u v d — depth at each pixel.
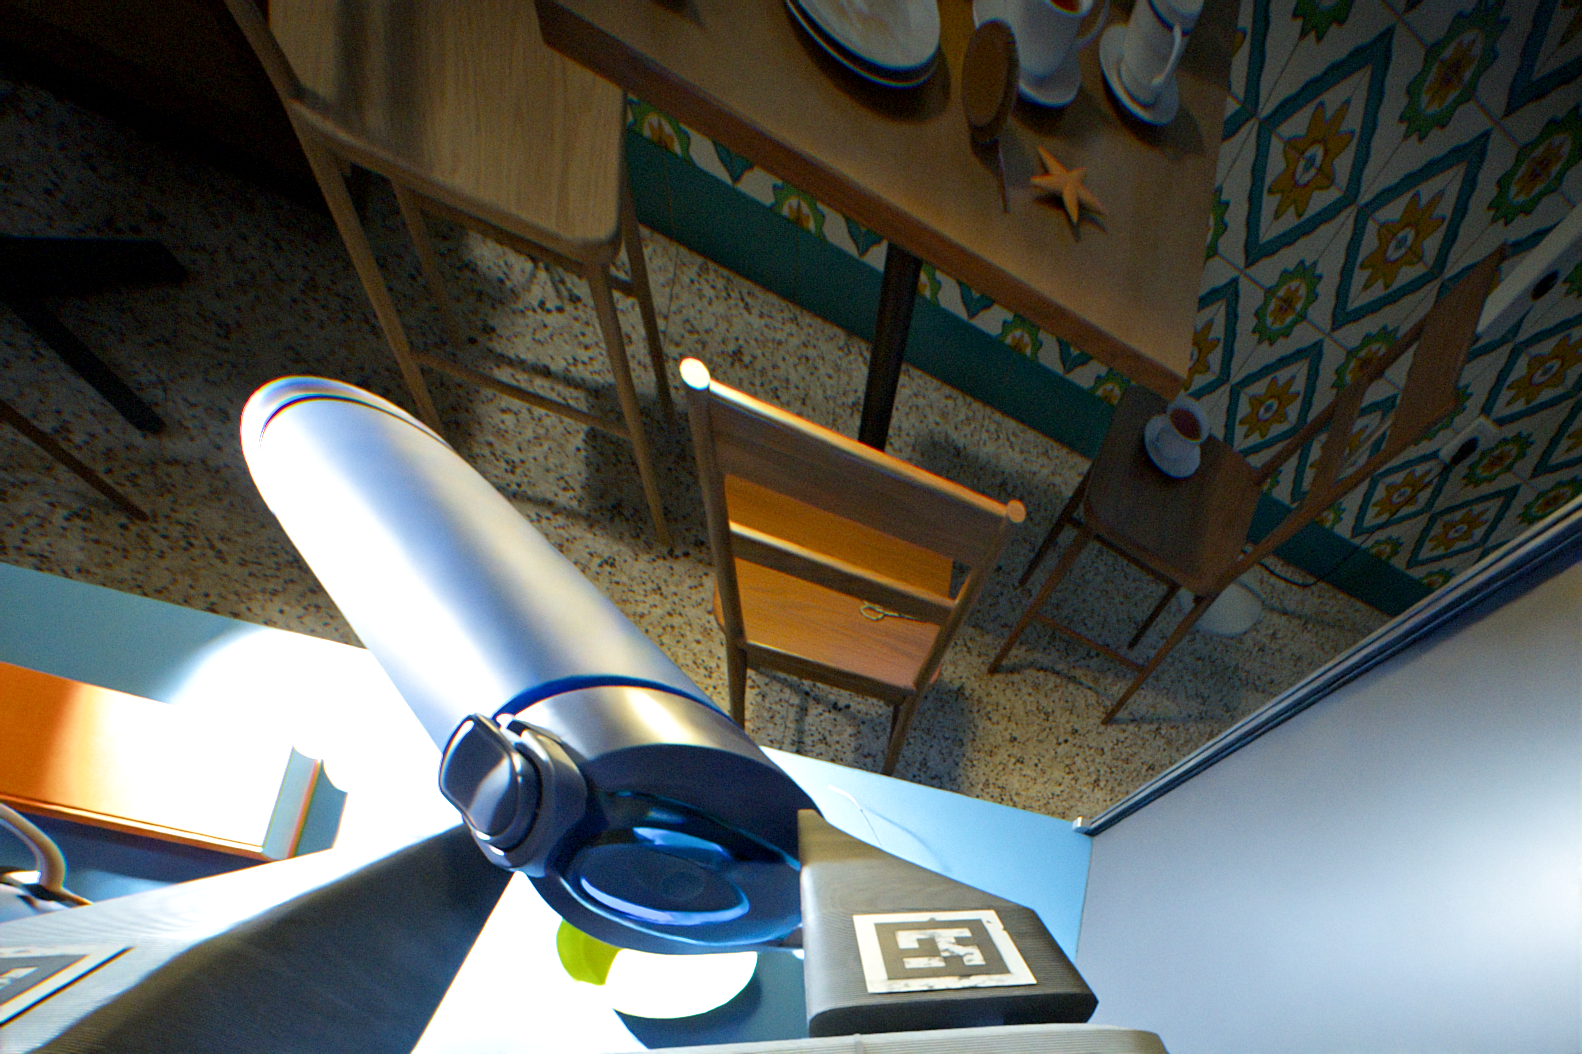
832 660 0.839
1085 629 1.466
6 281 0.803
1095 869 0.693
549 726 0.084
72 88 0.827
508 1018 0.518
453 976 0.082
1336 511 1.503
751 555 0.645
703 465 0.529
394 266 0.972
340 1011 0.062
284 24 0.601
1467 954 0.309
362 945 0.067
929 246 0.575
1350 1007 0.368
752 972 0.557
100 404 0.875
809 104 0.518
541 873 0.083
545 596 0.100
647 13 0.473
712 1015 0.575
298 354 0.942
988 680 1.389
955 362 1.254
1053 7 0.524
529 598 0.098
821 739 1.270
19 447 0.851
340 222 0.700
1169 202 0.645
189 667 0.431
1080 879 0.705
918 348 1.235
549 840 0.076
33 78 0.821
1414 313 1.108
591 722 0.083
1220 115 0.658
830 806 0.597
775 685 1.229
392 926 0.072
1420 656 0.352
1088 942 0.688
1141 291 0.643
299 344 0.942
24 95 0.826
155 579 0.909
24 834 0.150
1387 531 1.544
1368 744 0.378
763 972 0.589
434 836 0.083
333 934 0.063
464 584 0.098
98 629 0.414
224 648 0.436
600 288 0.752
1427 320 0.815
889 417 0.951
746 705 1.213
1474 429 1.279
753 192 1.029
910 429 1.279
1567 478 1.374
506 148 0.669
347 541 0.110
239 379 0.922
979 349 1.227
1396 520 1.512
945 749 1.368
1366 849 0.370
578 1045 0.538
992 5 0.551
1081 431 1.368
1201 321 1.148
